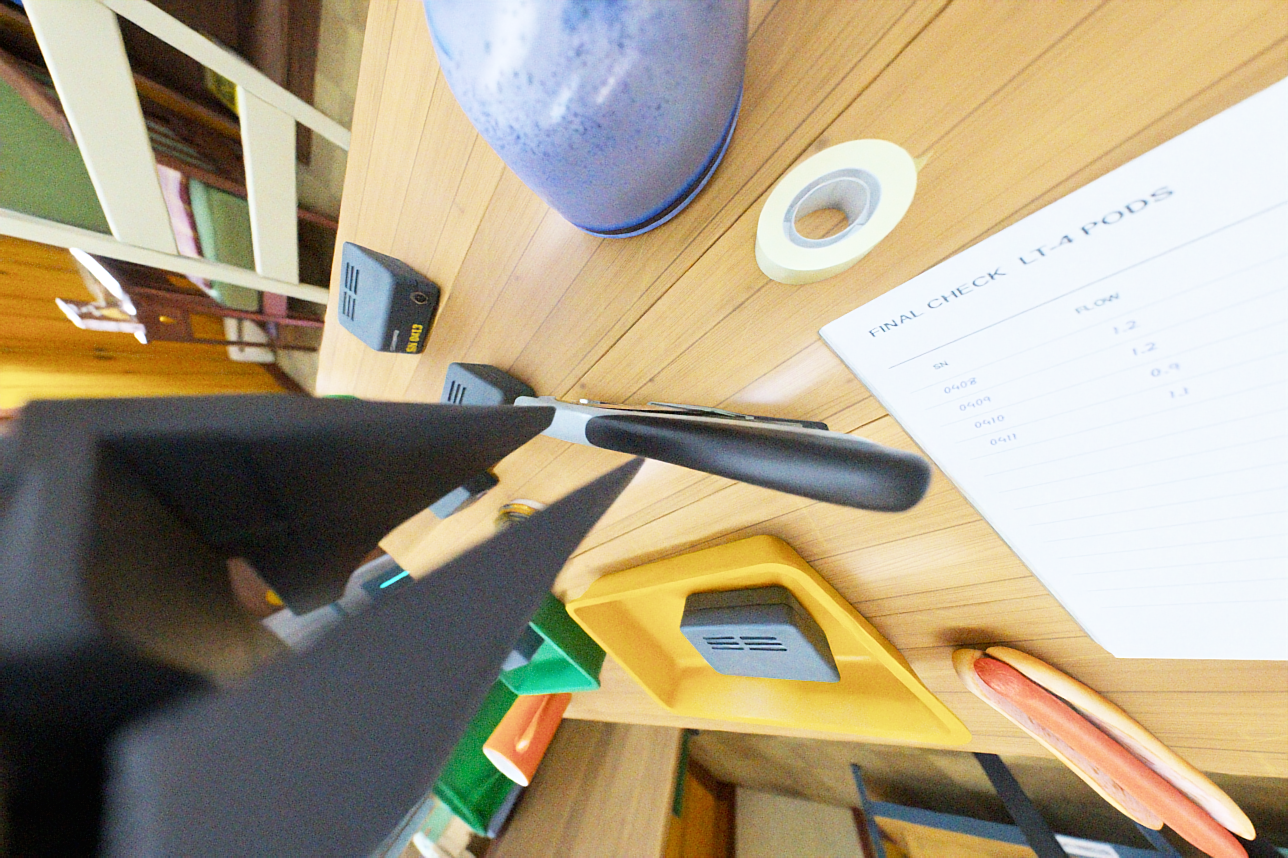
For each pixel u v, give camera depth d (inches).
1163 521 4.20
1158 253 3.40
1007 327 4.09
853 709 6.51
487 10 2.87
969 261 4.00
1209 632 4.44
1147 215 3.34
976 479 4.88
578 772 46.51
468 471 3.47
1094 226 3.50
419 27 6.03
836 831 50.40
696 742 64.63
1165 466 3.99
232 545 2.19
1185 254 3.33
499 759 13.45
